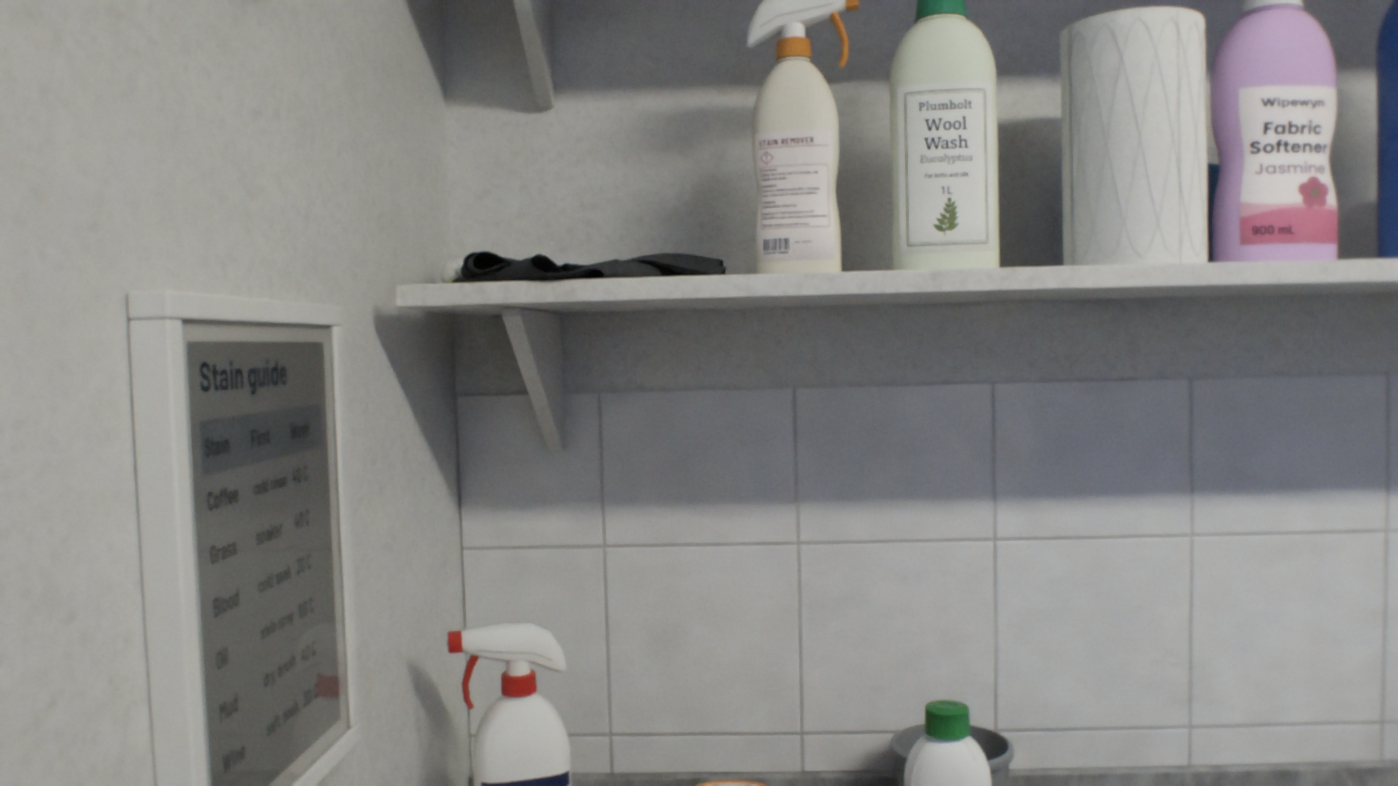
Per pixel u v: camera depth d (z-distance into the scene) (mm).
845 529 1103
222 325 581
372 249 876
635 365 1107
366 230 863
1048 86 1072
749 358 1101
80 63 486
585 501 1115
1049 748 1106
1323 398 1072
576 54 1093
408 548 951
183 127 579
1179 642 1093
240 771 588
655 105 1092
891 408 1094
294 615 667
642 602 1118
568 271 875
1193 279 822
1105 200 892
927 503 1098
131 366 523
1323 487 1077
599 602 1120
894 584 1104
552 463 1114
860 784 1104
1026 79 1072
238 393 601
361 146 854
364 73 864
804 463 1102
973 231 920
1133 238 882
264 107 680
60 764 461
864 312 1093
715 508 1109
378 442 881
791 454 1102
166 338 521
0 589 427
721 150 1091
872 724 1113
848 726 1115
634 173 1096
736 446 1104
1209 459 1081
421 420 999
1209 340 1078
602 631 1121
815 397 1097
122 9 521
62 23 473
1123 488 1087
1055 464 1089
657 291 842
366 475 851
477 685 1131
